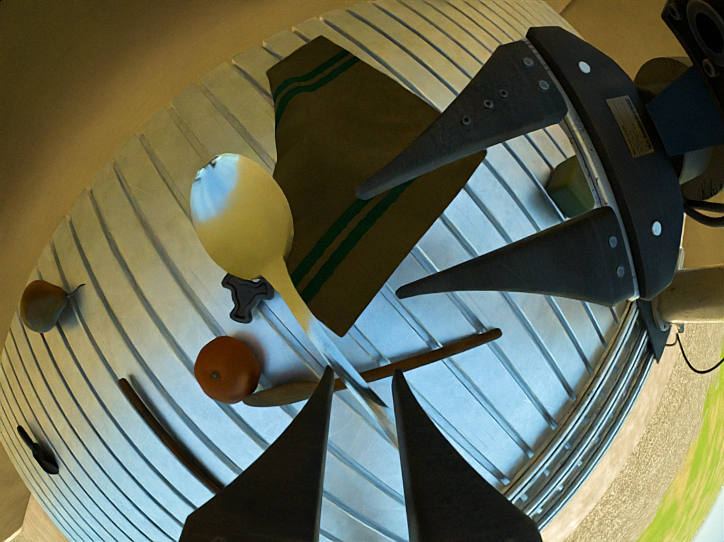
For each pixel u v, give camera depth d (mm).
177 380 231
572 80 74
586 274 86
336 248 268
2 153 105
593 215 84
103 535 163
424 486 72
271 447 80
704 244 1102
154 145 242
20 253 235
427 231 286
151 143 241
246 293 228
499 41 346
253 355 226
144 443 213
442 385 276
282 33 279
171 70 309
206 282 245
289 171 239
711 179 56
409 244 280
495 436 282
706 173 58
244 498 60
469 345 268
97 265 220
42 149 184
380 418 124
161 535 195
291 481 69
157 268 236
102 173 226
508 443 284
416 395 282
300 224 257
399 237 279
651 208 71
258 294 226
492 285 98
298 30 284
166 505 207
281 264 127
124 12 146
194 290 242
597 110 73
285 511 59
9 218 176
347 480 250
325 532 248
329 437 252
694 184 70
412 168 102
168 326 234
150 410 220
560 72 76
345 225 271
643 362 337
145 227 243
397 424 108
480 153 306
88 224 219
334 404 256
